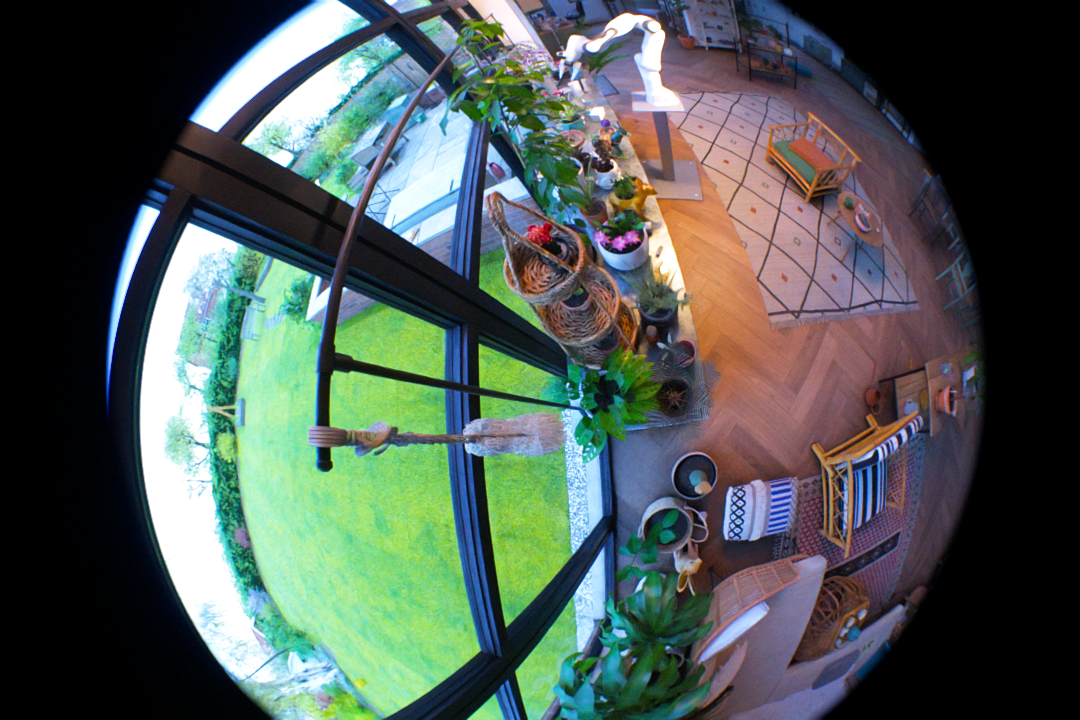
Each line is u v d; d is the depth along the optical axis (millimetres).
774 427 1446
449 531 2338
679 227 1877
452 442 416
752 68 1348
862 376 1153
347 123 5591
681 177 1900
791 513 1082
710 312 1726
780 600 844
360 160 3494
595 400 934
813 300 1396
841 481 969
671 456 1697
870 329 1132
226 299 9141
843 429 1192
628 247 966
